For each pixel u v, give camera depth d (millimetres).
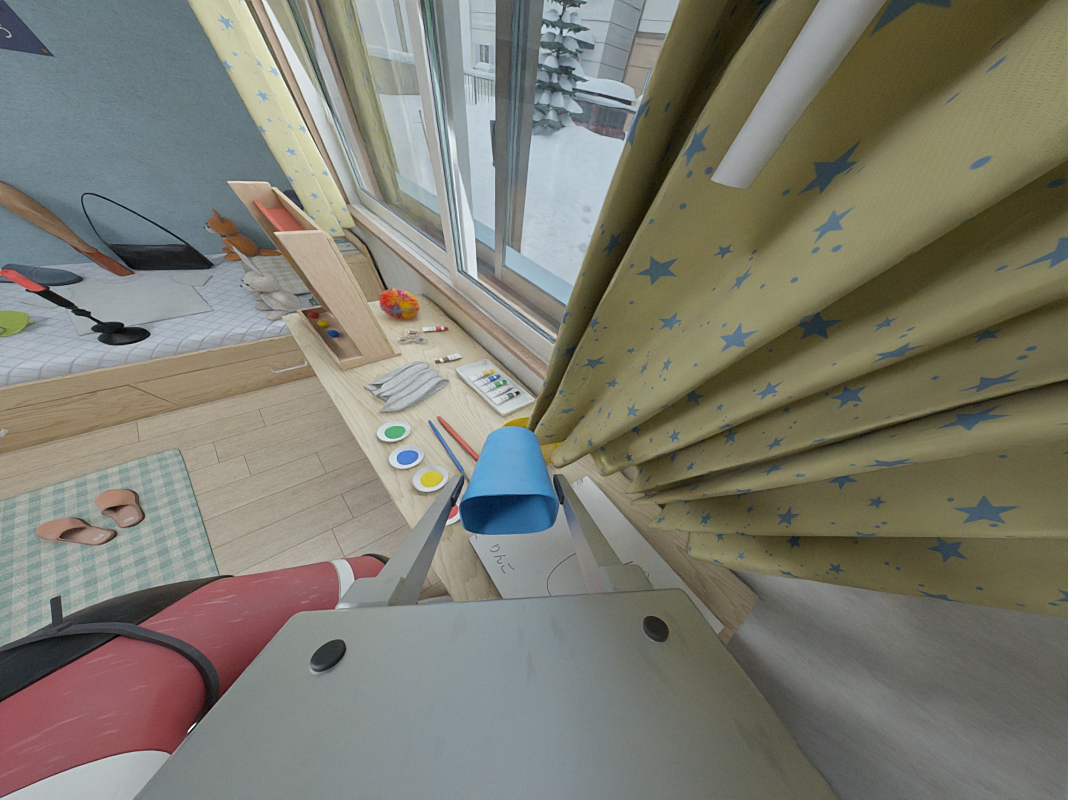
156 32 970
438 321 818
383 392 596
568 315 193
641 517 516
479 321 664
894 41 82
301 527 1045
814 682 496
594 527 126
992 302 98
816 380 152
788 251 120
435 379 642
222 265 1426
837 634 387
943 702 321
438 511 136
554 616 69
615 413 270
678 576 449
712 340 154
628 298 184
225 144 1240
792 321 121
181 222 1364
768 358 193
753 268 147
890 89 93
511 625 66
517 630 65
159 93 1064
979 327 112
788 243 124
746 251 153
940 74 89
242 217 1459
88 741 117
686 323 199
